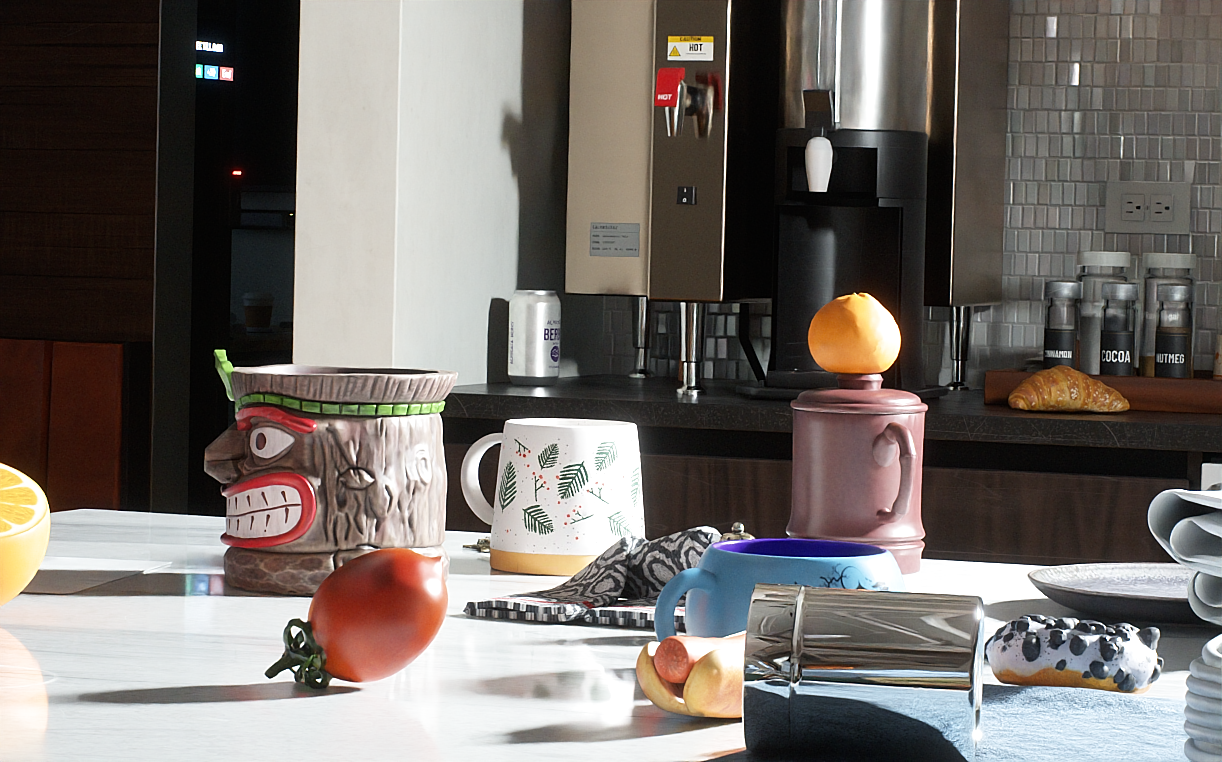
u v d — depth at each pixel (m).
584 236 4.623
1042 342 4.663
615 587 1.962
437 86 4.362
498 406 4.230
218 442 2.074
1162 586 2.115
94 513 2.558
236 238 11.113
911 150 4.282
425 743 1.467
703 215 4.291
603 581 1.972
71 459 6.471
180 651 1.757
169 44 6.505
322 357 4.312
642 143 4.588
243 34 10.978
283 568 2.028
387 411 2.036
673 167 4.303
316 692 1.617
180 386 6.596
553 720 1.544
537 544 2.184
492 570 2.209
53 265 6.575
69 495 6.474
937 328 4.717
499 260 4.560
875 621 1.399
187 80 6.574
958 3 4.421
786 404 4.155
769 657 1.396
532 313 4.464
